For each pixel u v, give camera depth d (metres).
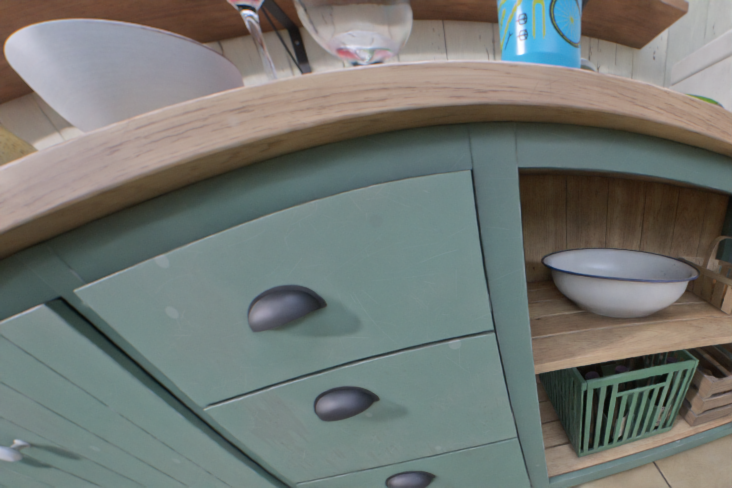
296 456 0.321
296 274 0.177
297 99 0.077
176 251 0.107
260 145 0.089
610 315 0.561
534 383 0.412
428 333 0.281
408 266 0.221
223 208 0.117
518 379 0.396
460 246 0.226
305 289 0.189
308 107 0.083
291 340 0.216
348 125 0.108
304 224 0.152
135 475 0.196
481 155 0.180
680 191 0.677
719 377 0.972
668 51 0.362
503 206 0.224
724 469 0.851
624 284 0.455
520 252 0.266
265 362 0.215
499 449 0.471
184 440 0.213
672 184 0.642
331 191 0.154
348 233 0.176
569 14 0.092
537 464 0.577
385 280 0.221
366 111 0.100
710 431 0.796
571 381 0.593
